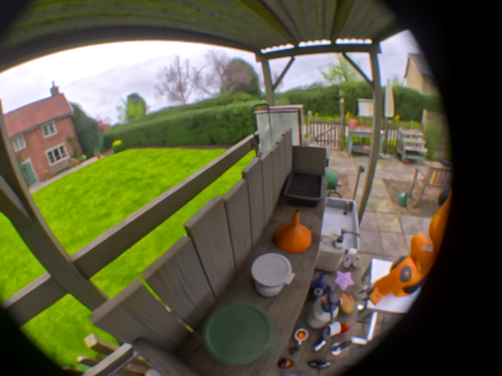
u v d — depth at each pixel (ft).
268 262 1.154
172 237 8.742
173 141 30.276
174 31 1.983
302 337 1.558
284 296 1.046
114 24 1.253
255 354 0.502
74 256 1.181
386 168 9.100
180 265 0.789
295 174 2.550
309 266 1.224
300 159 2.749
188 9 1.440
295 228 1.490
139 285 0.596
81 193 17.357
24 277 5.330
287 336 0.725
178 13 1.540
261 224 1.739
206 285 1.004
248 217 1.411
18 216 0.670
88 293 1.149
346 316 1.588
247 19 2.027
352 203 4.314
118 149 36.933
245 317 0.735
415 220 4.162
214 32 2.523
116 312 0.489
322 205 1.919
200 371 0.599
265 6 1.429
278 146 1.983
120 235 1.550
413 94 14.720
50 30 0.755
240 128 21.312
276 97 127.157
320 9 1.440
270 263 1.140
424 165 6.986
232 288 1.250
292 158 2.854
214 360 0.674
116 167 24.845
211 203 0.990
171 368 0.404
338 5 1.160
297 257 1.363
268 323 0.658
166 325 0.719
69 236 9.578
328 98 28.739
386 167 9.213
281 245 1.512
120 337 0.480
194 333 0.902
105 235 1.461
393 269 1.017
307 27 2.406
